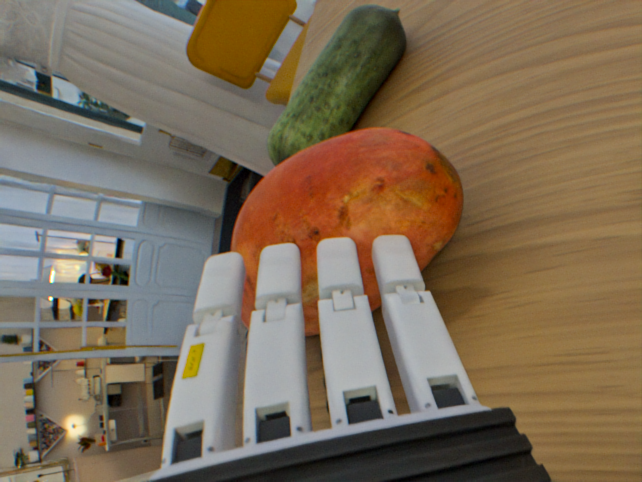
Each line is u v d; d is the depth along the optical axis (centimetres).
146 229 139.3
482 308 16.0
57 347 187.5
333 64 12.5
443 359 8.6
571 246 13.6
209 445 5.8
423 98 15.1
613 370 13.8
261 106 83.7
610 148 11.7
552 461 15.7
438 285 16.9
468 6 12.1
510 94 12.9
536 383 15.5
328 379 7.5
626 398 13.8
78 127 65.6
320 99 13.9
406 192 9.9
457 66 13.6
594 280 13.4
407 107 15.7
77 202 93.2
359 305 8.8
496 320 15.8
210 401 6.2
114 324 137.6
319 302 8.7
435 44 13.8
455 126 14.6
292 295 8.6
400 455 5.7
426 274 17.1
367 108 17.1
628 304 13.0
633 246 12.4
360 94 15.0
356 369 7.7
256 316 7.7
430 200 10.4
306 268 11.5
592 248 13.2
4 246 79.8
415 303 9.8
